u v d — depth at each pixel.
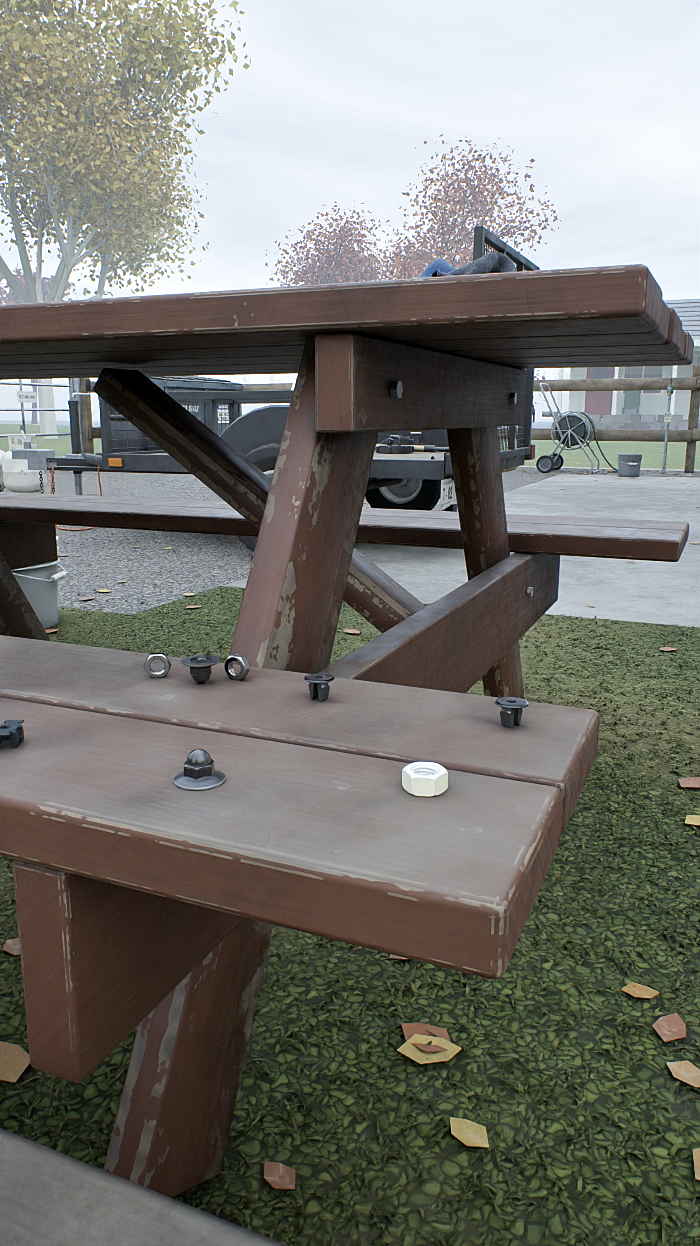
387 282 0.733
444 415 1.026
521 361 1.212
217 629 2.725
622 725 1.880
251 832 0.440
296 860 0.414
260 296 0.779
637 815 1.457
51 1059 0.514
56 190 21.887
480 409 1.165
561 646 2.517
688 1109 0.840
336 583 0.884
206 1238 0.403
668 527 1.630
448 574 3.657
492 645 1.346
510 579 1.419
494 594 1.329
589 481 8.768
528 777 0.512
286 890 0.416
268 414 3.902
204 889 0.436
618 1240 0.707
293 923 0.418
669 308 0.918
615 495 7.241
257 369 1.421
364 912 0.401
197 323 0.809
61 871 0.483
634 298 0.660
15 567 2.221
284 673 0.710
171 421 1.225
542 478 9.189
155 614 2.929
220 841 0.432
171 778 0.505
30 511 2.007
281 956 1.078
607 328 0.750
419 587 3.381
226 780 0.502
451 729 0.584
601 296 0.669
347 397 0.782
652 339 0.860
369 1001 0.989
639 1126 0.820
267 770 0.516
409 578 3.568
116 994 0.535
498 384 1.240
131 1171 0.662
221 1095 0.756
